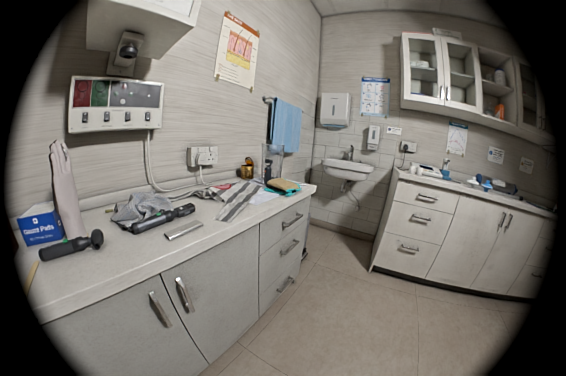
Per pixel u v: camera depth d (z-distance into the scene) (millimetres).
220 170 876
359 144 1601
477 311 567
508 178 751
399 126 1343
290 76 1213
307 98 1536
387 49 1187
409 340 582
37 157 177
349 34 1335
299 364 550
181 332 329
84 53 210
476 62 583
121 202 451
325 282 1139
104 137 373
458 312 638
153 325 257
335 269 1284
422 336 579
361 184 1670
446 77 788
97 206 379
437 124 1128
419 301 847
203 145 751
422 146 1257
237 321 563
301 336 711
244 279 554
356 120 1564
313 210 2039
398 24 1022
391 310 827
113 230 295
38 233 137
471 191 690
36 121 150
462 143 1016
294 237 866
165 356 274
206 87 672
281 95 1177
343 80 1528
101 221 313
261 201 609
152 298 247
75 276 137
